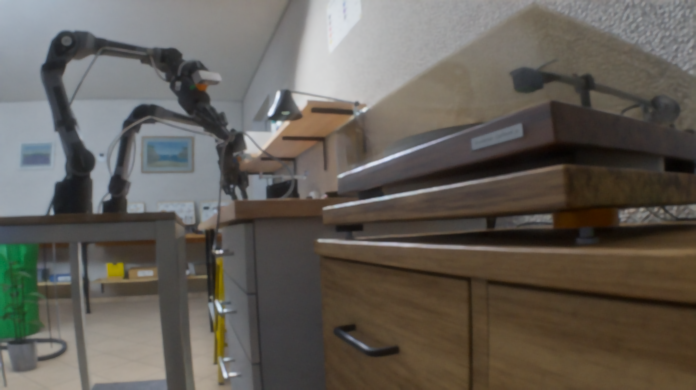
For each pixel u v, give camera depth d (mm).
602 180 241
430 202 367
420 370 390
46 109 4252
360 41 1693
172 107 4814
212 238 2453
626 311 189
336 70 1971
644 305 179
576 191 229
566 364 226
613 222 232
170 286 694
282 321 780
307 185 2471
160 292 688
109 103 4539
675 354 159
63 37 766
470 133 340
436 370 363
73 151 783
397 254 417
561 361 230
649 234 288
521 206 263
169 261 697
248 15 2988
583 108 269
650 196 264
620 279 187
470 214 315
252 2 2800
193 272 4774
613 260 191
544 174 243
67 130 788
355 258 520
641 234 297
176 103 4834
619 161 345
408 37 1325
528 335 259
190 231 4762
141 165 4625
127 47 892
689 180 296
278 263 786
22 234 611
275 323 775
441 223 926
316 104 1546
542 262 240
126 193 1343
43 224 662
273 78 3358
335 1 1957
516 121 289
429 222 914
